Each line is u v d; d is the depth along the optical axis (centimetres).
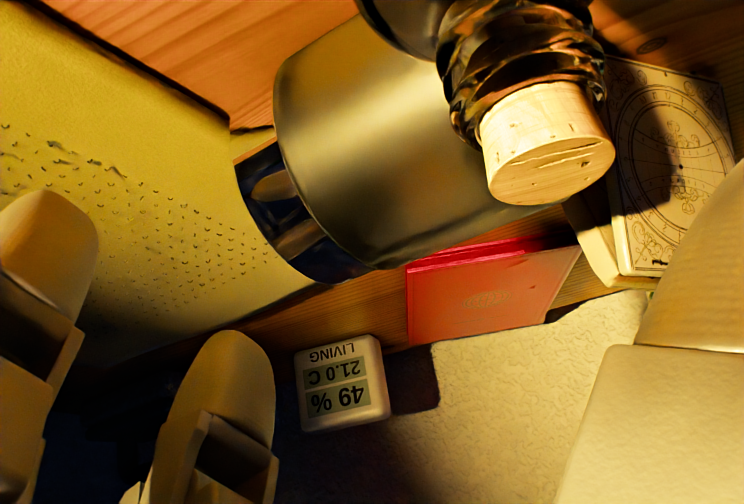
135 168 23.6
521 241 36.0
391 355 55.7
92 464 65.7
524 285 39.9
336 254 18.1
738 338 5.3
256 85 19.2
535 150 7.5
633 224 20.9
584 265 41.5
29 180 23.4
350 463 54.3
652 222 21.3
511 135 7.7
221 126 22.1
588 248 21.9
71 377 45.9
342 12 19.0
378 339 49.1
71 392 49.2
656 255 21.0
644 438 5.2
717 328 5.5
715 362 5.2
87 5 17.4
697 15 21.5
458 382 52.6
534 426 49.2
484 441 50.4
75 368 44.3
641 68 22.8
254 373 16.8
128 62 19.4
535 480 48.0
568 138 7.4
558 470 47.6
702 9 21.3
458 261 35.3
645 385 5.5
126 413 49.2
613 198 21.0
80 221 14.6
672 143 22.6
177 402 16.0
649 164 21.9
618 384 5.6
